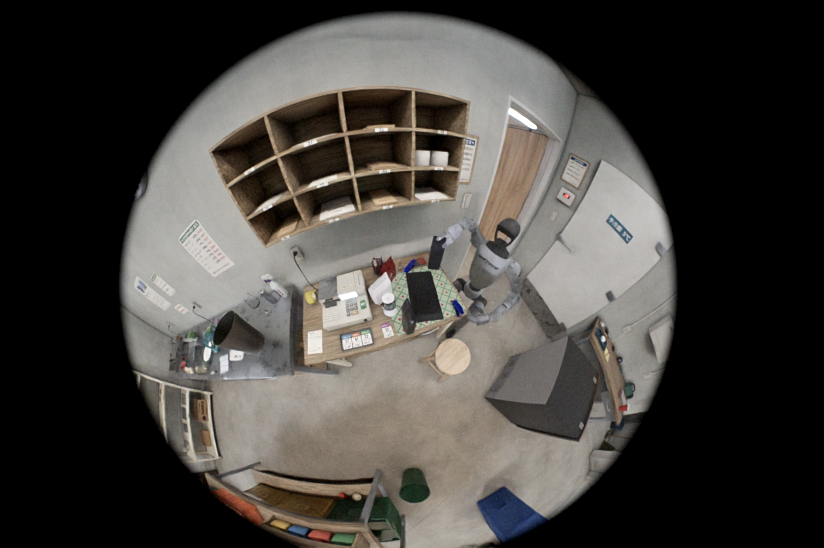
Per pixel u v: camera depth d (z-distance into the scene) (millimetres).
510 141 856
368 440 893
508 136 831
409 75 191
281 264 794
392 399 1151
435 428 953
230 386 956
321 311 894
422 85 239
